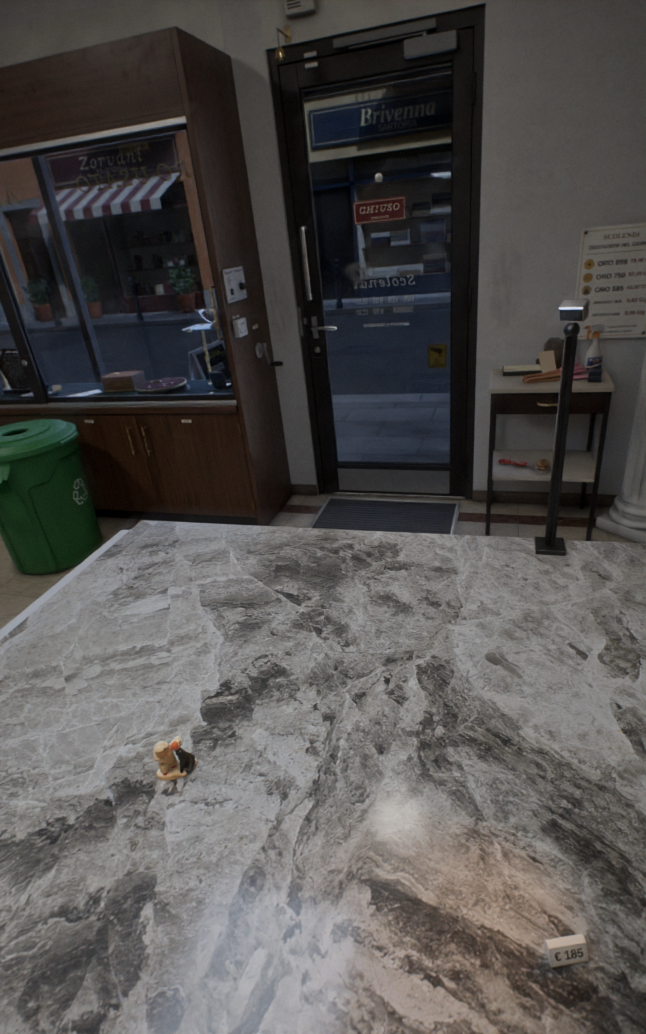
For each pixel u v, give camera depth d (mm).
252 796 733
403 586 1124
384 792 720
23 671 1001
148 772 782
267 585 1174
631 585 1057
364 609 1069
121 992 553
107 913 620
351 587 1139
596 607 1009
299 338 3206
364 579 1160
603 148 2418
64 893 644
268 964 562
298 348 3230
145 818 719
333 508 3456
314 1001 531
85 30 2759
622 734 764
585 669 877
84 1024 533
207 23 2604
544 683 859
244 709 870
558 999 515
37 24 2806
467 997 523
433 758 758
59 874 665
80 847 692
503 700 837
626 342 2747
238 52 2625
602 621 974
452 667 909
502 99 2435
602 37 2253
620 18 2213
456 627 996
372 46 2498
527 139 2477
